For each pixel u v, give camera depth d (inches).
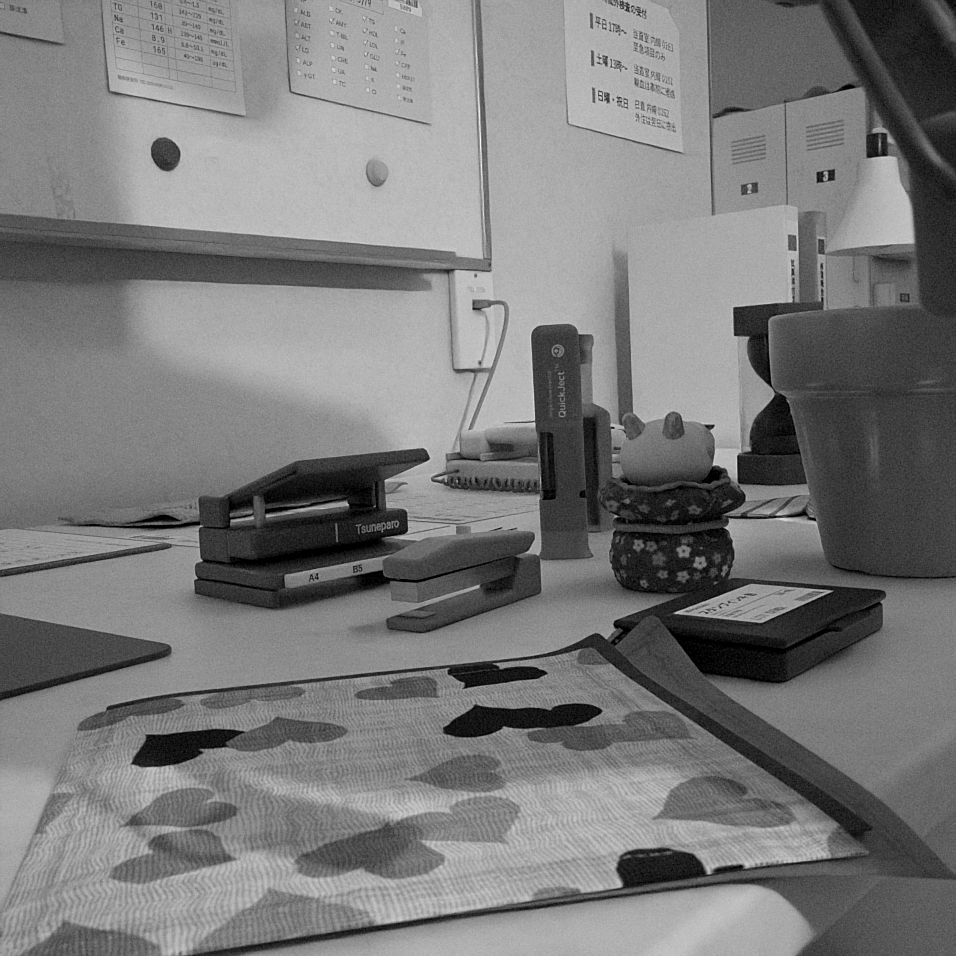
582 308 61.64
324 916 8.45
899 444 20.67
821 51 178.60
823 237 59.08
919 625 17.54
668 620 15.91
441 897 8.67
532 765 11.47
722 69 190.00
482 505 36.96
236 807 10.71
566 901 8.86
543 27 58.56
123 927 8.40
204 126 42.40
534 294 58.44
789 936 9.47
